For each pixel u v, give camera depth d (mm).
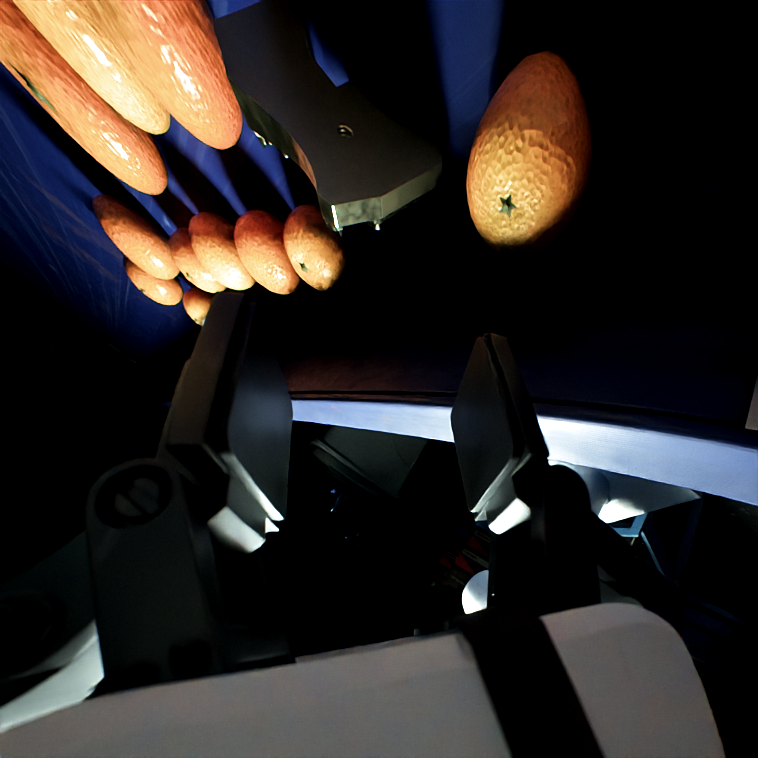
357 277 201
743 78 70
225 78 105
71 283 451
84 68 116
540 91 69
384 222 111
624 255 119
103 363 1280
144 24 94
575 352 127
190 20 96
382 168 99
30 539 4835
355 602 14939
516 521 61
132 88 119
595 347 124
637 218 103
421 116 100
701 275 111
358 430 1184
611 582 59
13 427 2711
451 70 87
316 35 95
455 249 153
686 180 87
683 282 127
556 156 77
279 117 89
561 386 122
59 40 113
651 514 942
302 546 6993
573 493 54
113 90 119
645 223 104
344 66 97
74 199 243
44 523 4931
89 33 111
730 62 69
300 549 6928
